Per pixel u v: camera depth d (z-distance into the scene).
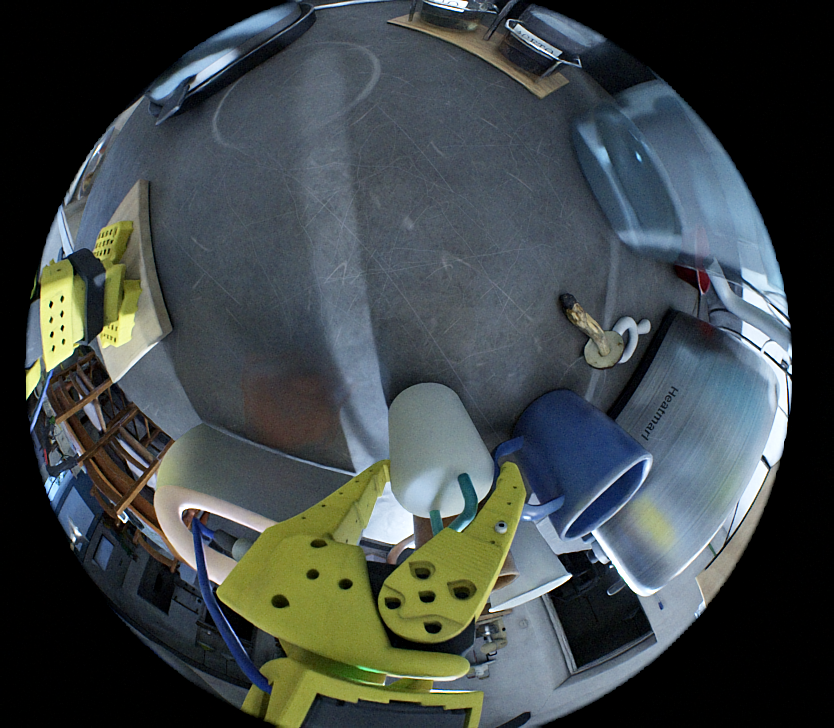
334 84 0.070
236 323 0.127
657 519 0.086
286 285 0.123
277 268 0.119
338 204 0.109
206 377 0.138
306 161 0.095
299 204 0.106
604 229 0.121
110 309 0.059
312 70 0.059
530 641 0.867
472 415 0.170
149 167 0.056
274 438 0.162
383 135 0.093
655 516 0.089
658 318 0.156
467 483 0.089
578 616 2.120
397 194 0.110
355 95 0.077
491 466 0.102
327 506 0.077
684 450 0.092
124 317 0.081
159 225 0.086
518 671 0.604
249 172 0.090
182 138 0.057
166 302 0.111
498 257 0.128
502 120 0.089
